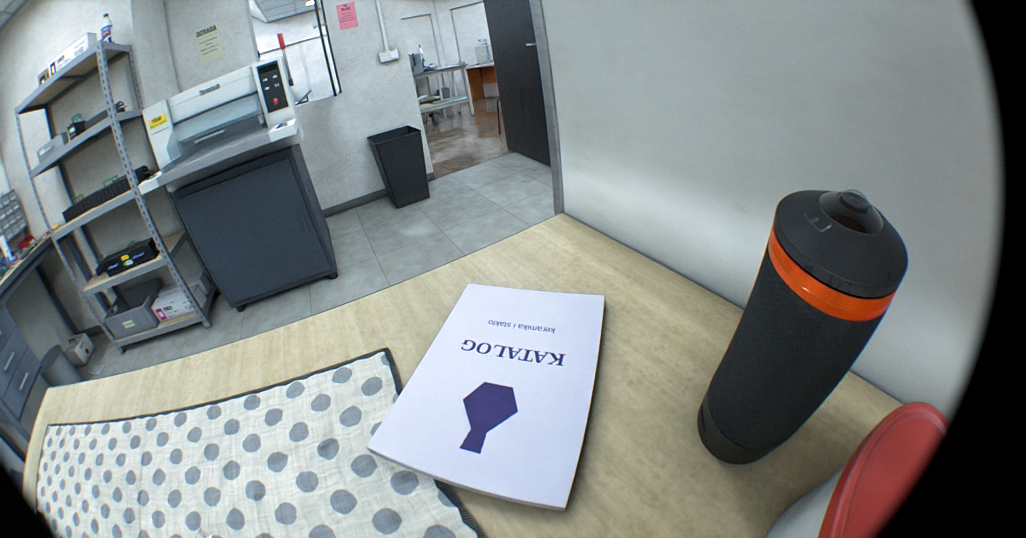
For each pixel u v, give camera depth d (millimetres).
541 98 2611
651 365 163
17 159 742
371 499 114
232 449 133
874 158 75
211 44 1887
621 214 278
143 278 1520
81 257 1185
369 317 252
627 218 272
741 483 75
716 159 177
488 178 2841
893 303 62
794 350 61
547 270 271
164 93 1584
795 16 97
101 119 1033
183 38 1756
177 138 1311
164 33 1603
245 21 1961
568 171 329
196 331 1451
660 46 188
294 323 253
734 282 182
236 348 225
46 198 979
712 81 162
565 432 132
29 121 777
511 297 236
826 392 52
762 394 73
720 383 101
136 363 1142
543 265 278
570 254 284
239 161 1487
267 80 1439
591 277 251
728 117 160
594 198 306
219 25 1871
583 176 311
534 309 220
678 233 224
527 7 2331
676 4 163
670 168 215
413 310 254
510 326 209
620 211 278
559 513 98
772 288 75
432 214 2403
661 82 198
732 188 171
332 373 199
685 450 107
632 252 266
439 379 178
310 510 104
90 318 1286
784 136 128
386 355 212
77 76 932
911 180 53
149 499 72
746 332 89
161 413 146
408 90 2709
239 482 112
